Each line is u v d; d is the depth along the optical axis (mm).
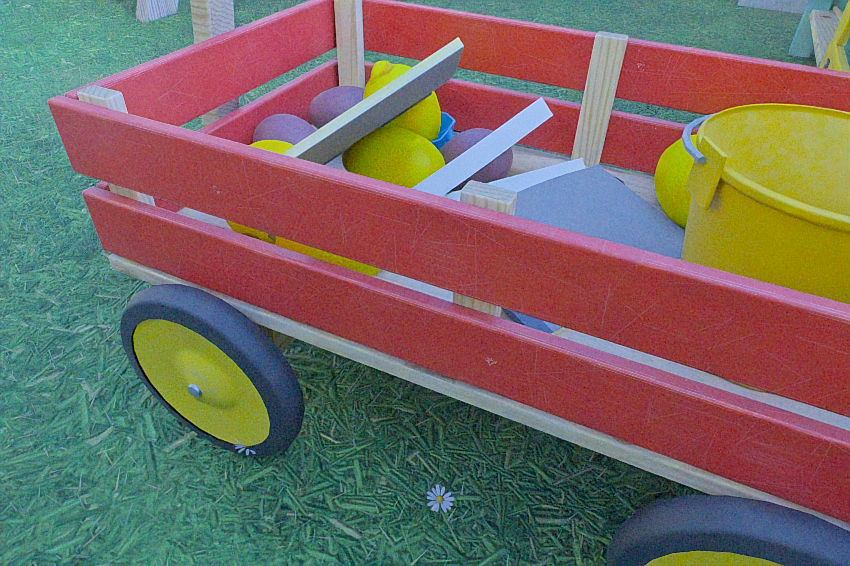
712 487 340
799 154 412
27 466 495
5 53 1266
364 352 408
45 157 913
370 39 657
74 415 537
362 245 348
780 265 324
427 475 501
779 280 329
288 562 440
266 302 420
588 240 288
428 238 323
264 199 361
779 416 297
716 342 283
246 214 376
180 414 524
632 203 535
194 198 389
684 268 273
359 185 324
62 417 535
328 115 606
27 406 543
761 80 520
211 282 435
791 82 511
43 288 672
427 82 393
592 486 498
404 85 362
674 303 281
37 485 482
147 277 473
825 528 297
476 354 358
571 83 591
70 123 400
